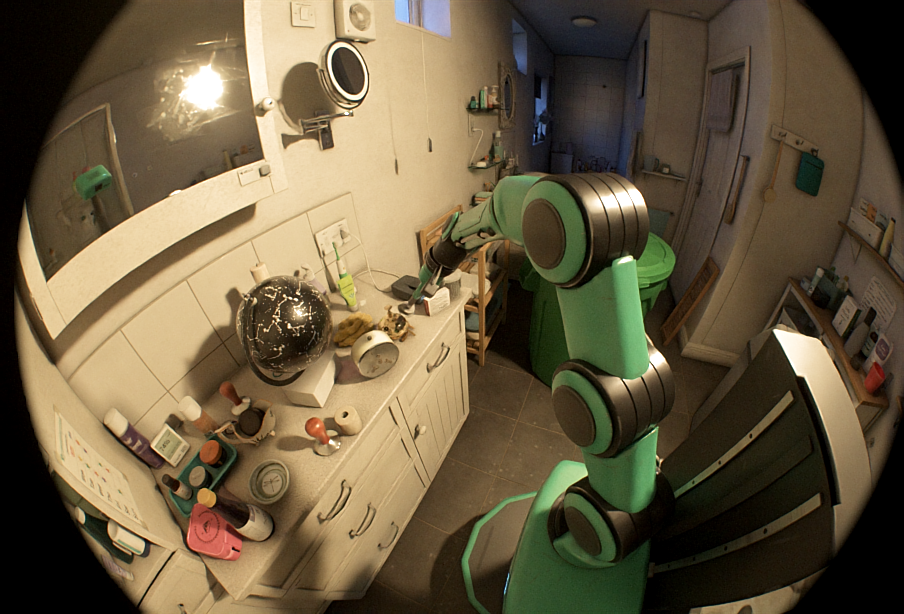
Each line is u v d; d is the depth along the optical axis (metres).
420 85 1.107
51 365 0.145
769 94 0.685
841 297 0.680
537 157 3.637
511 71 1.990
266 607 0.371
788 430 0.135
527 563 0.283
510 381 1.649
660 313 2.079
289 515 0.375
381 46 0.824
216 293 0.572
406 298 0.891
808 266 0.959
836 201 0.683
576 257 0.194
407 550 0.910
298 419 0.549
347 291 0.832
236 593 0.225
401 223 1.274
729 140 1.311
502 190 0.292
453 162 1.576
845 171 0.560
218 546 0.261
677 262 2.302
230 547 0.277
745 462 0.179
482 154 1.928
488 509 1.059
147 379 0.406
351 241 1.002
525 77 2.454
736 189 1.130
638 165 2.124
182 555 0.214
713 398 1.110
